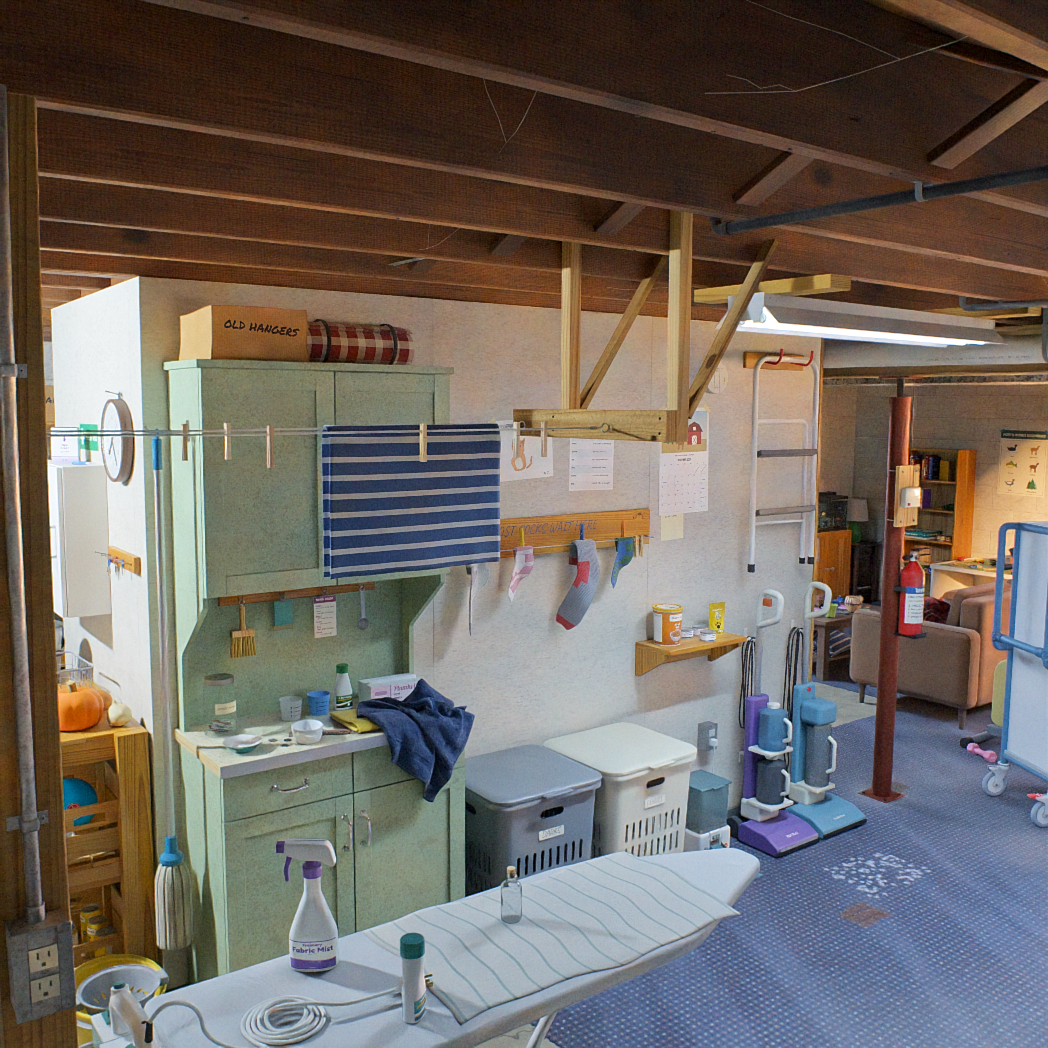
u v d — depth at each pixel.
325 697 3.118
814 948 3.458
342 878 2.938
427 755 3.004
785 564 4.576
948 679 5.856
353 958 1.736
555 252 2.673
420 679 3.183
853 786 4.974
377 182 1.908
